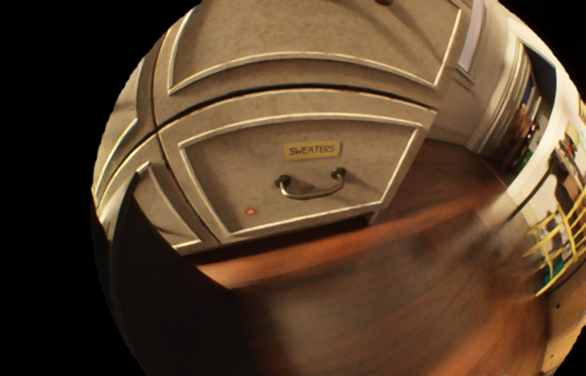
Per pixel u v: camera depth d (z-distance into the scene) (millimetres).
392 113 192
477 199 780
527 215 889
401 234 509
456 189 771
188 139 99
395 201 597
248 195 209
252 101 115
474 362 244
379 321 336
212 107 94
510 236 666
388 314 350
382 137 223
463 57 539
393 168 294
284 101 131
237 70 78
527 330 269
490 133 1179
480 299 400
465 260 494
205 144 119
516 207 970
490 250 553
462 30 62
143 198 86
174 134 82
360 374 243
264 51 76
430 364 263
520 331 281
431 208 620
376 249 459
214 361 92
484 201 796
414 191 661
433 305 378
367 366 259
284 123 152
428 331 328
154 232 80
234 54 61
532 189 798
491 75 639
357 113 177
